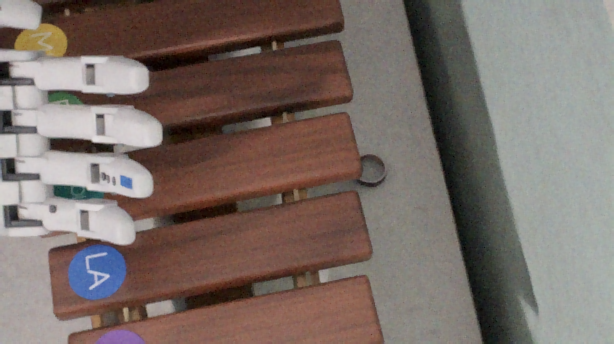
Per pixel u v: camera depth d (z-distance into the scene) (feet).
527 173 1.575
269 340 1.375
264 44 1.620
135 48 1.585
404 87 2.066
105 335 1.376
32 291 1.864
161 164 1.494
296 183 1.488
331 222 1.454
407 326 1.839
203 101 1.543
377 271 1.887
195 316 1.390
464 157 2.010
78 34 1.596
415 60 2.097
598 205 1.274
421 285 1.875
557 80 1.367
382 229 1.925
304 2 1.626
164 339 1.375
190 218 1.527
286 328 1.383
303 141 1.513
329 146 1.510
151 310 1.849
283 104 1.544
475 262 2.042
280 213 1.460
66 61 1.283
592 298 1.346
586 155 1.293
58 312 1.392
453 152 2.109
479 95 1.817
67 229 1.329
